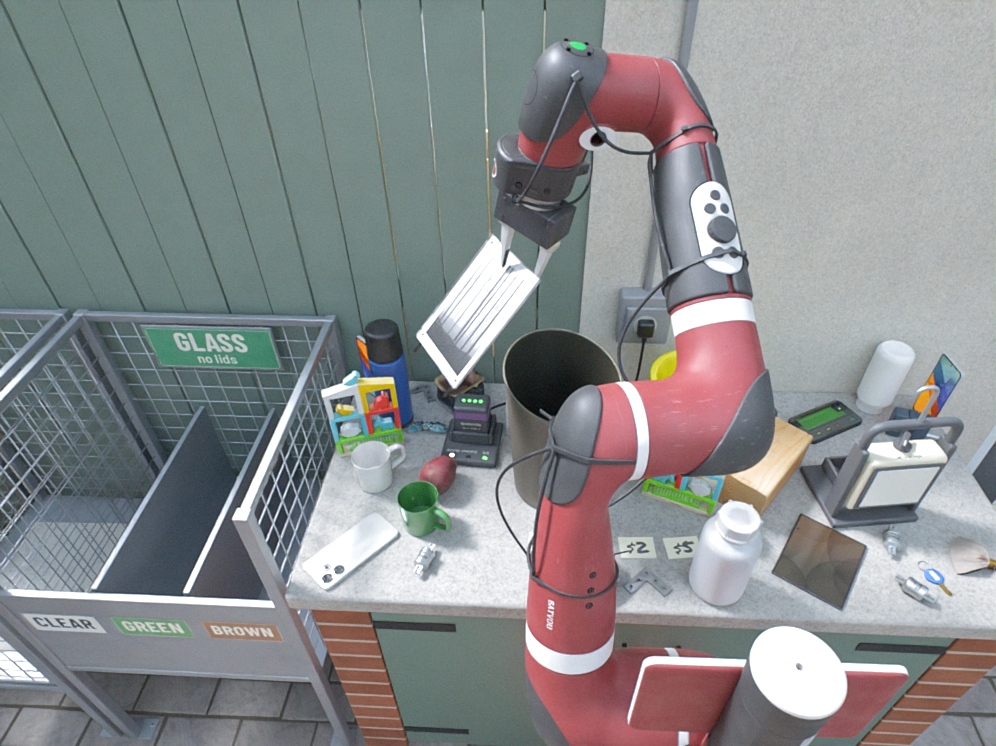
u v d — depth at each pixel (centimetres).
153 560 142.5
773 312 138.7
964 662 122.5
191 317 144.2
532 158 77.6
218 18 106.8
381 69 111.1
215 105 116.3
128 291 144.9
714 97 110.3
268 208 129.4
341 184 125.2
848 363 146.8
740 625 111.9
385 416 141.5
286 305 145.1
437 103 114.0
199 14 106.6
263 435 155.0
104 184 128.2
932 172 116.9
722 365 66.8
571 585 69.1
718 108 111.5
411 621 123.6
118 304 147.4
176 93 115.7
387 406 132.7
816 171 117.9
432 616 121.9
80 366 161.0
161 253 138.2
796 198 121.5
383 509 127.8
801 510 126.8
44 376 164.5
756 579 115.4
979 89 107.3
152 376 162.0
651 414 63.5
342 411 130.5
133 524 135.3
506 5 103.7
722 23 102.8
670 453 63.9
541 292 139.3
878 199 120.8
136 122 119.1
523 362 124.2
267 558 110.3
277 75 112.7
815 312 138.2
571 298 139.9
